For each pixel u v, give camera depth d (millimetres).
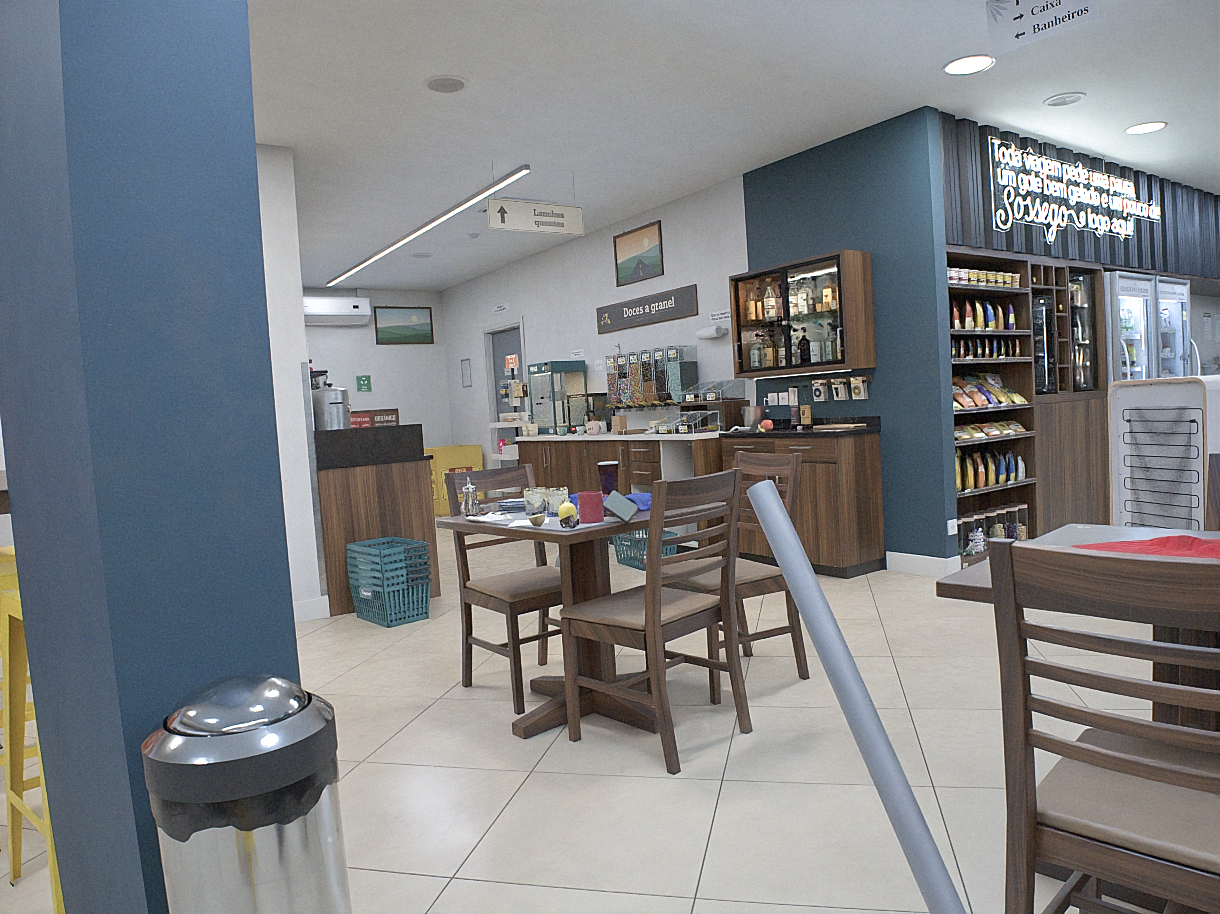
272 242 4579
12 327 1468
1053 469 5480
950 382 4739
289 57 3477
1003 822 2049
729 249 6017
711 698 3040
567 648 2740
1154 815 1187
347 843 2163
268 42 3320
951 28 3585
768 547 5364
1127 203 5986
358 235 6975
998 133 5040
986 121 4910
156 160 1268
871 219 4967
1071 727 2583
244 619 1376
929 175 4610
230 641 1357
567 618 2739
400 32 3333
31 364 1394
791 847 2016
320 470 4737
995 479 5163
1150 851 1125
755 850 2015
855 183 5039
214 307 1340
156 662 1267
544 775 2521
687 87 4147
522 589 3094
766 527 912
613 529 2606
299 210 6016
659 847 2060
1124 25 3593
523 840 2135
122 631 1230
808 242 5395
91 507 1223
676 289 6531
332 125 4337
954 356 4855
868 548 5019
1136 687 1063
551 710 2890
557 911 1813
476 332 9635
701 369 6396
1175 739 1038
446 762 2658
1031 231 5283
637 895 1857
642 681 3193
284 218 4612
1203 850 1083
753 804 2251
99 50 1202
